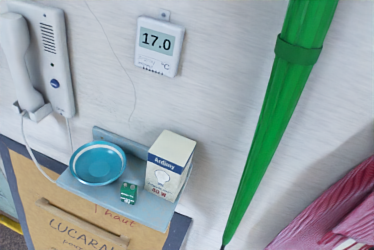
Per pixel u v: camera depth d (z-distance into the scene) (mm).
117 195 430
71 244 862
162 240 682
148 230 677
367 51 270
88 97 461
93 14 351
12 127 629
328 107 328
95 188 431
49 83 440
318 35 224
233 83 352
